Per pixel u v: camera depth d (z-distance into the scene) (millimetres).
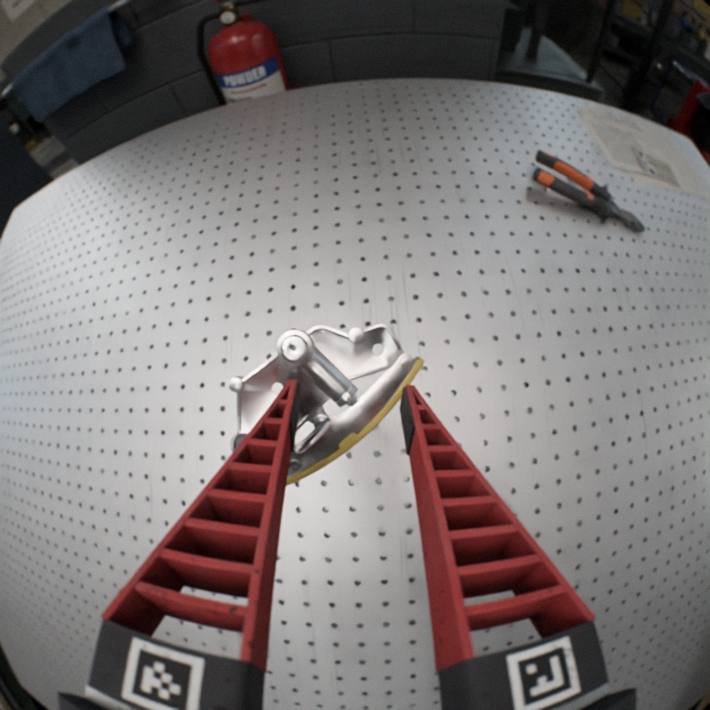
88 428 349
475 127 422
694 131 754
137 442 338
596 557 256
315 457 160
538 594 66
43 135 2365
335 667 252
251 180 424
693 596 198
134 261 409
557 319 332
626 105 1467
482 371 325
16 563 296
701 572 208
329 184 407
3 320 432
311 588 282
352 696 238
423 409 138
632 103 1415
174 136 488
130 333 377
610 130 414
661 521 251
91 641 260
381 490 304
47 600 278
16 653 224
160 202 436
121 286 400
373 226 382
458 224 373
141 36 427
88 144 680
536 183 384
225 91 557
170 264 399
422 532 105
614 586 240
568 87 760
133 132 709
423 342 341
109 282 406
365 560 287
